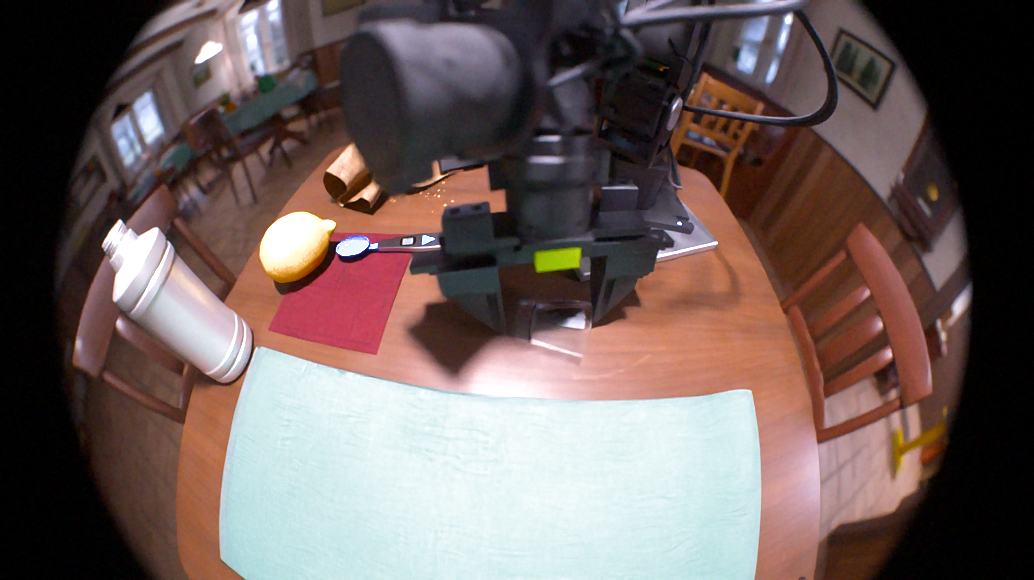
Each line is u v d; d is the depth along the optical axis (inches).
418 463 7.22
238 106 47.06
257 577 3.42
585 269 11.27
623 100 8.81
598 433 7.98
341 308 10.28
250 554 3.89
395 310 10.43
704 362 9.69
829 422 31.40
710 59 64.52
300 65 75.78
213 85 66.62
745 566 4.18
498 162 6.05
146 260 3.18
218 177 78.55
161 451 19.58
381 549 5.52
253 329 9.37
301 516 5.56
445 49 2.46
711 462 6.92
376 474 6.88
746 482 5.99
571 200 6.09
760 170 51.28
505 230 7.22
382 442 7.44
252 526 4.64
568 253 6.88
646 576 5.16
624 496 6.84
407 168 3.22
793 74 29.54
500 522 6.42
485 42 2.81
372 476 6.83
